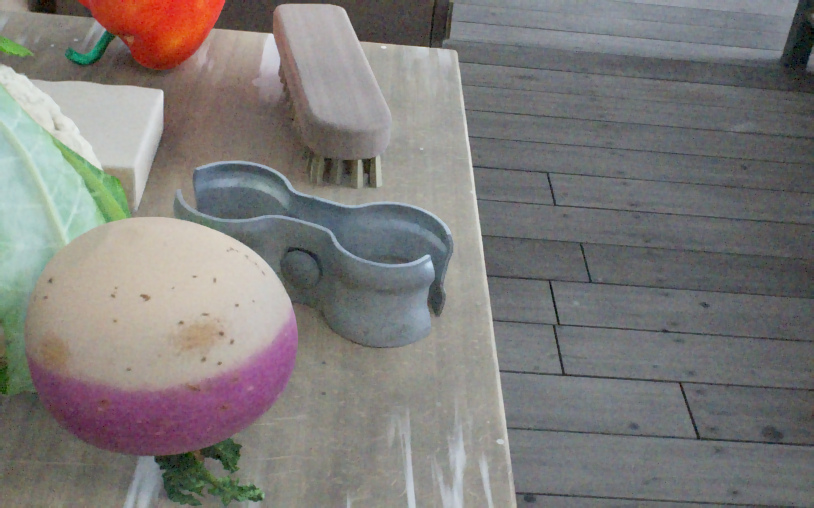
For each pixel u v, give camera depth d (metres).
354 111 0.585
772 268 2.253
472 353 0.496
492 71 2.911
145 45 0.661
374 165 0.600
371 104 0.594
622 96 2.870
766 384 1.934
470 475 0.432
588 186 2.452
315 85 0.606
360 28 1.500
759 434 1.822
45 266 0.355
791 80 3.082
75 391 0.328
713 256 2.266
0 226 0.366
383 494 0.419
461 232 0.579
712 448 1.781
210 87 0.686
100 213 0.403
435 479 0.428
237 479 0.395
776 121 2.844
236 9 1.479
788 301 2.158
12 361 0.377
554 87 2.870
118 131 0.574
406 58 0.755
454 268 0.550
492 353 0.497
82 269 0.335
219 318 0.334
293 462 0.428
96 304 0.327
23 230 0.372
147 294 0.329
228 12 1.481
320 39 0.658
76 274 0.335
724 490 1.705
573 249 2.230
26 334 0.344
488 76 2.882
